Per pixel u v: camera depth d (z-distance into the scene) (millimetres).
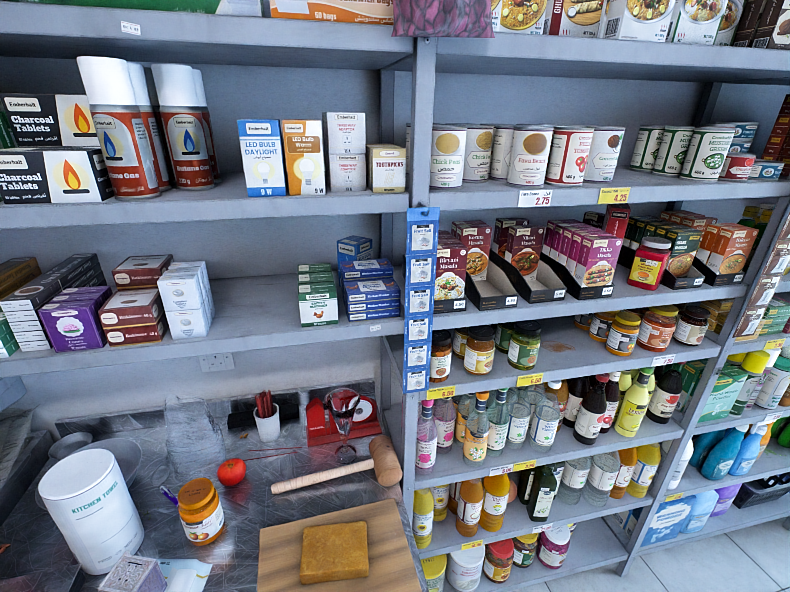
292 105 873
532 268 981
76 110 610
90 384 1044
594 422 1115
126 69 561
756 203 1304
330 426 1079
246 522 863
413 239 708
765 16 744
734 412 1266
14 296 659
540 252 1034
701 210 1264
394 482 947
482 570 1434
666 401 1201
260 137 611
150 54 664
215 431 1105
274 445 1062
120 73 551
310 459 1021
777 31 735
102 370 1035
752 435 1392
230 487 943
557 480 1297
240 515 878
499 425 1058
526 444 1155
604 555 1489
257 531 845
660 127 945
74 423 1057
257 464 1005
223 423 1133
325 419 1154
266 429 1046
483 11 547
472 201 731
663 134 928
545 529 1277
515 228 925
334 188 694
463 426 1099
